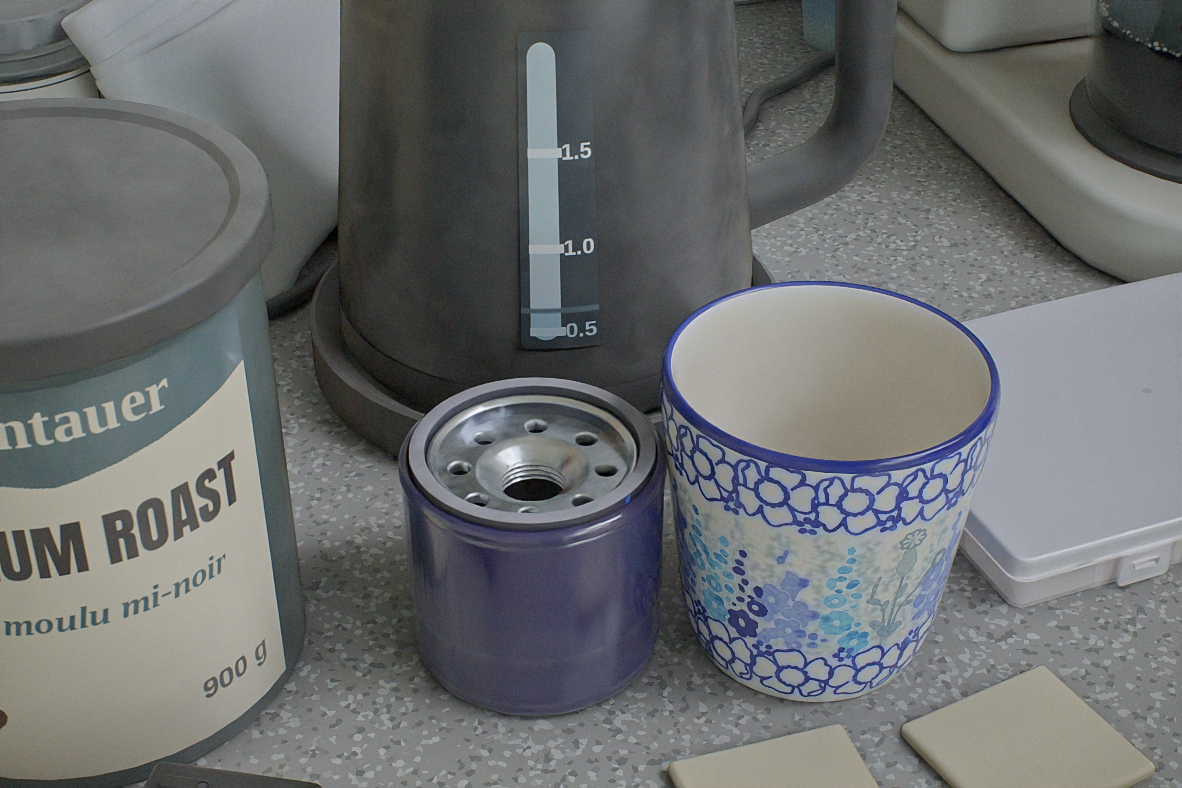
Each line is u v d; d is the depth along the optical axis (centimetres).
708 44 61.1
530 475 56.2
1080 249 77.0
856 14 67.2
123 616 49.9
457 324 63.2
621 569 53.1
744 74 93.1
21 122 54.0
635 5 58.2
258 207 49.3
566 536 51.3
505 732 55.0
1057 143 78.7
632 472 53.2
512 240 61.2
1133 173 76.5
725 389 57.6
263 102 75.9
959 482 51.3
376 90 61.3
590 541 51.8
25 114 54.2
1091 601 59.8
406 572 61.1
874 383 58.0
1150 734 54.9
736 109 64.4
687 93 60.9
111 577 49.1
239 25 75.1
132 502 48.2
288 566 55.5
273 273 73.9
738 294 56.5
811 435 59.4
